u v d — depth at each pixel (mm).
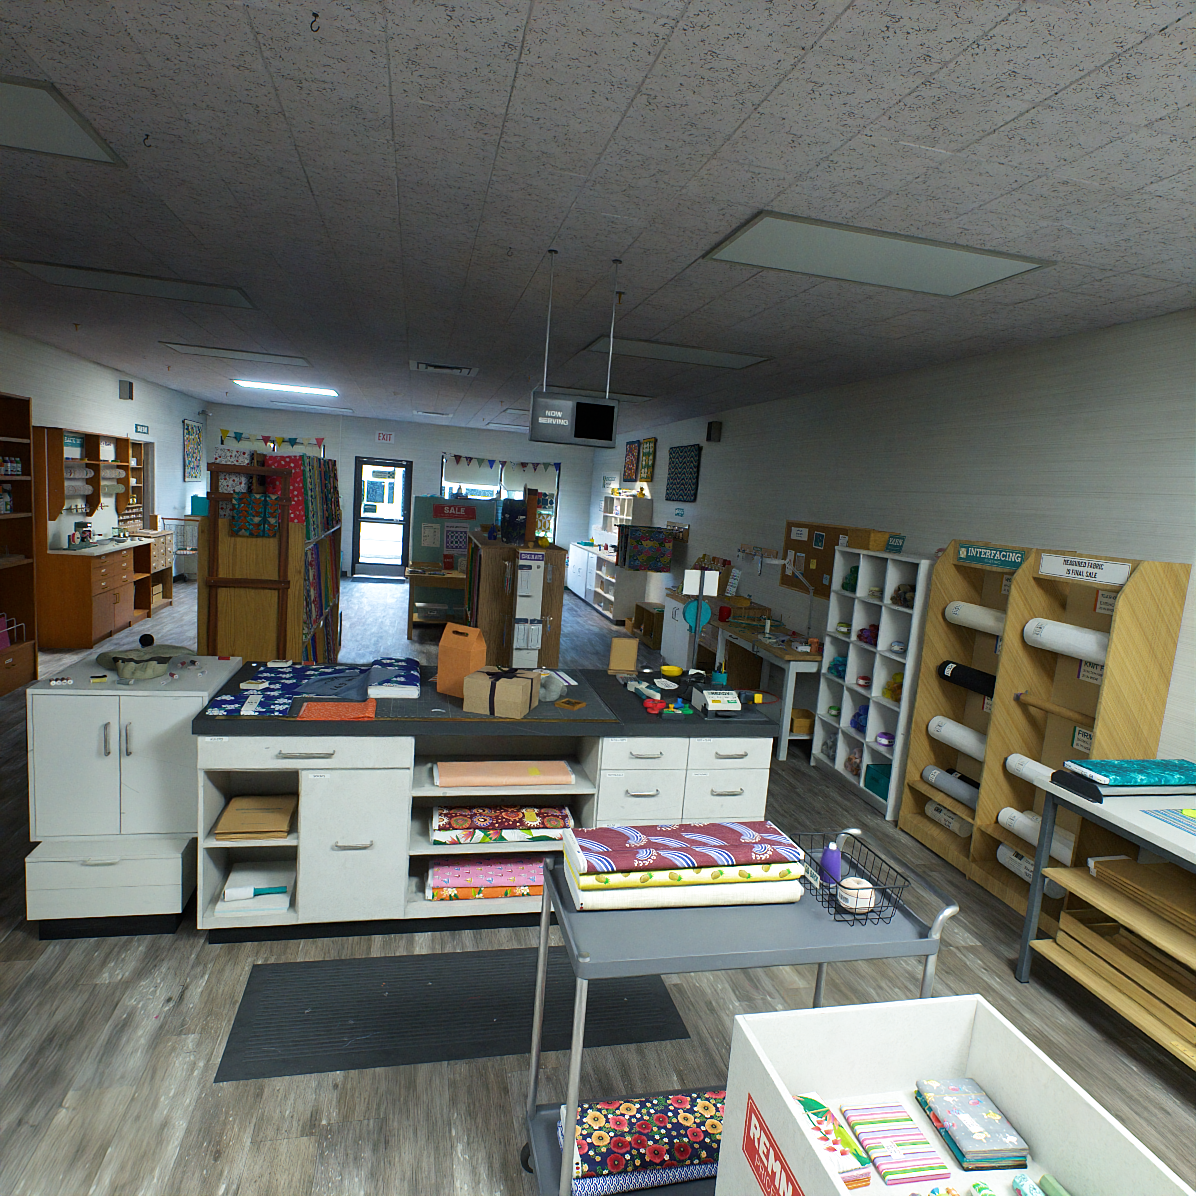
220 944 3050
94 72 2080
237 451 4781
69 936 3006
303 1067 2450
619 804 3286
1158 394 3553
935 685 4599
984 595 4554
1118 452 3743
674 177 2460
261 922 3036
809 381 6157
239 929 3062
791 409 7058
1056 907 3676
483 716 3156
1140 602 3328
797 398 6954
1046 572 3815
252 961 2961
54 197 3136
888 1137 1611
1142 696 3409
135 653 3273
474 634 3381
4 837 3749
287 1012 2683
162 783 3105
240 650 4875
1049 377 4174
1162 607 3359
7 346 6820
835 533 6197
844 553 5543
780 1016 1662
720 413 8721
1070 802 3026
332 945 3101
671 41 1730
